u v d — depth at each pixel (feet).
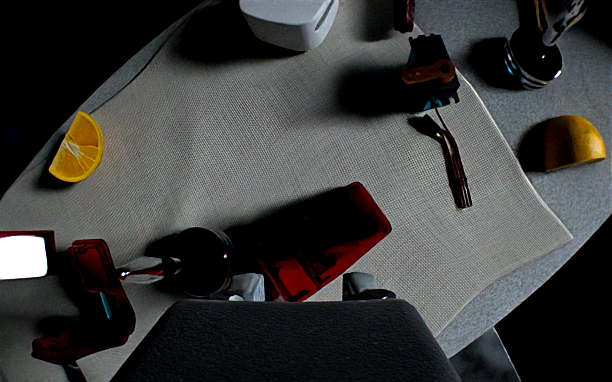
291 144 0.840
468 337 0.730
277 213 0.827
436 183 0.780
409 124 0.804
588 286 3.134
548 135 0.715
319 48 0.852
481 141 0.771
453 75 0.640
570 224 0.716
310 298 0.793
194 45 0.918
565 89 0.751
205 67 0.902
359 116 0.824
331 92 0.839
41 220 0.944
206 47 0.910
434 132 0.787
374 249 0.784
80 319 0.881
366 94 0.827
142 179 0.890
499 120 0.774
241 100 0.871
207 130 0.875
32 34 2.653
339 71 0.843
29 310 0.922
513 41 0.716
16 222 0.969
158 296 0.841
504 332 3.261
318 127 0.835
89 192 0.919
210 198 0.854
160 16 3.787
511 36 0.721
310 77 0.847
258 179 0.843
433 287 0.753
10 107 3.263
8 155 3.939
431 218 0.773
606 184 0.706
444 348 0.735
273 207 0.830
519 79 0.755
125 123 0.924
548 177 0.739
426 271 0.761
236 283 0.433
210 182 0.857
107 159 0.921
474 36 0.806
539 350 3.154
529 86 0.752
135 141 0.910
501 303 0.725
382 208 0.789
